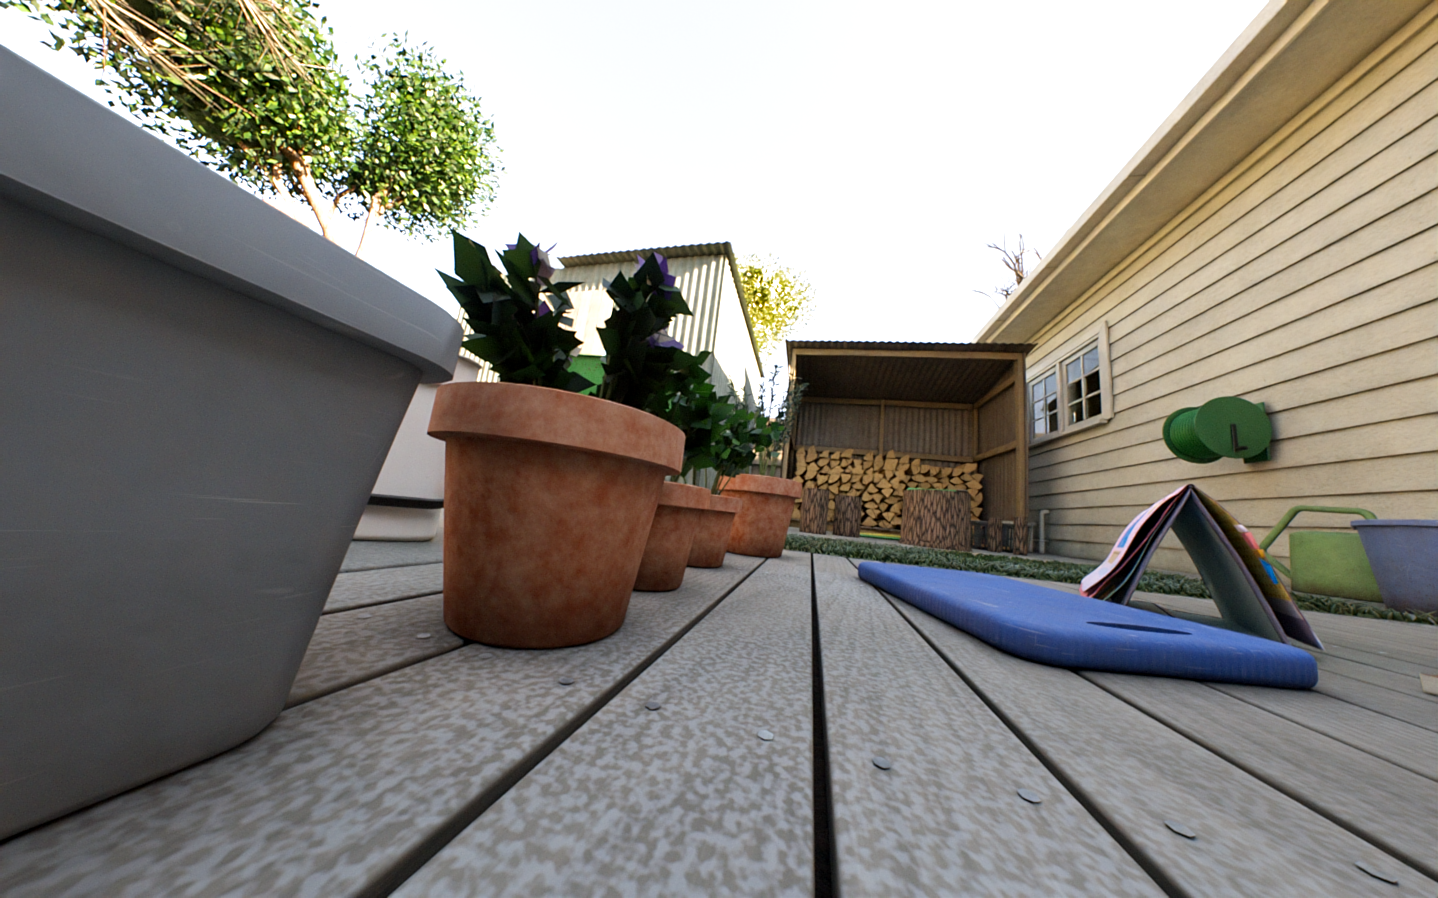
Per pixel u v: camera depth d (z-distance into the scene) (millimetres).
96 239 66
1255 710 204
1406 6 1293
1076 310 3322
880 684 205
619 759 121
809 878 86
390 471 429
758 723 153
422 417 454
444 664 168
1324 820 116
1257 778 143
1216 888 89
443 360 132
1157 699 211
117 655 76
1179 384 2268
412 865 81
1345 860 100
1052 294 3282
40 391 63
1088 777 133
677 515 376
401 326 115
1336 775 143
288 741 106
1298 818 117
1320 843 106
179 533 82
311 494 106
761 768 125
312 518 108
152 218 67
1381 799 129
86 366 67
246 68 3060
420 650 178
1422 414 1274
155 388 76
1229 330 1986
